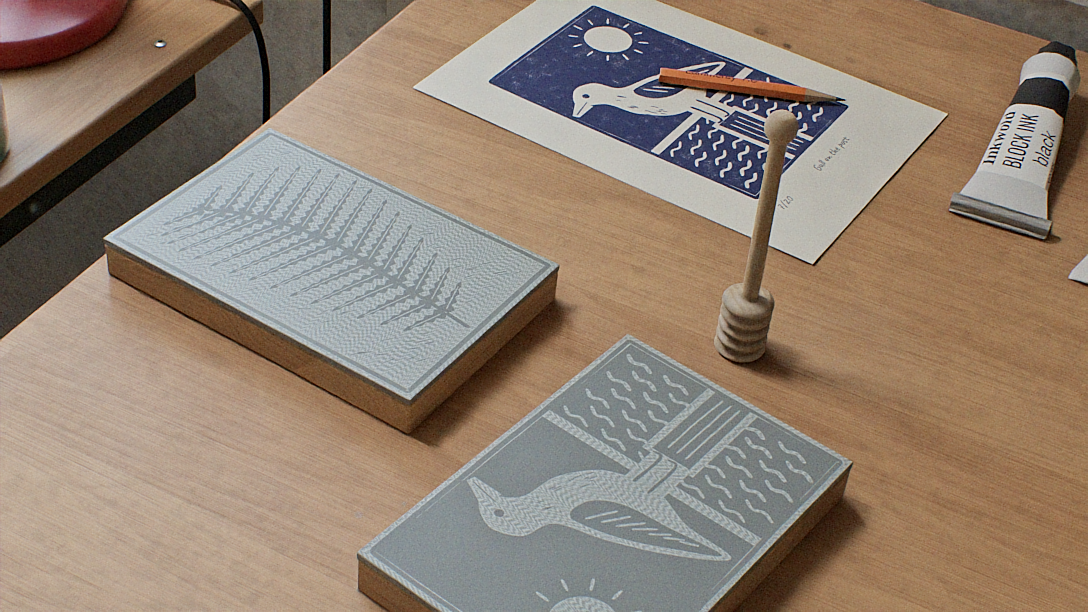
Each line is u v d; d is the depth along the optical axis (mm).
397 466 613
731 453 605
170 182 1313
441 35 842
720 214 744
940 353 685
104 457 605
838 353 680
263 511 591
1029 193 764
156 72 1049
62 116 1005
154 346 651
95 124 1006
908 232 746
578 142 779
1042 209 760
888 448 640
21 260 1458
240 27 1114
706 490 590
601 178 759
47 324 656
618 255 717
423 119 784
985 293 717
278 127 770
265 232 681
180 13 1104
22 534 574
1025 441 649
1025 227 749
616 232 730
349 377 627
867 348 684
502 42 839
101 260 688
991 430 652
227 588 563
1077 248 747
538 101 802
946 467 635
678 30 862
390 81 806
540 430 607
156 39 1078
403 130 776
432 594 545
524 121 788
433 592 546
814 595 581
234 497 595
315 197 702
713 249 726
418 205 703
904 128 808
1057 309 713
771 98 819
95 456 605
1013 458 641
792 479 598
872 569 593
